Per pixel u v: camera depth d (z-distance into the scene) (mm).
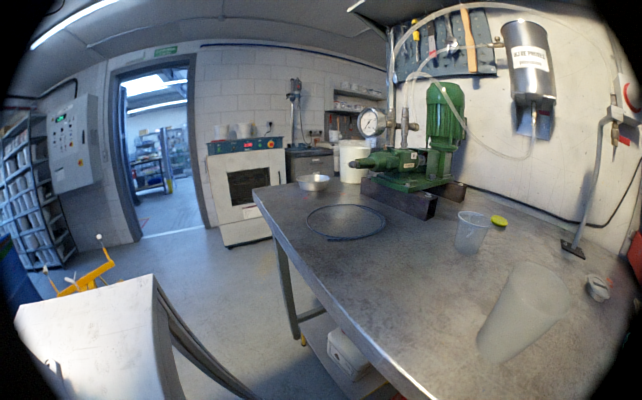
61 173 643
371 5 462
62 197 780
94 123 904
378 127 352
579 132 156
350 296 193
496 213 384
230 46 1552
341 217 392
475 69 358
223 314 987
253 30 1436
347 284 211
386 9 474
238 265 1498
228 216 1581
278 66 1927
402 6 432
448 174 489
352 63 2384
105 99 940
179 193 3511
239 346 785
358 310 173
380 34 615
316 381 631
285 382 615
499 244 253
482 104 431
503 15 209
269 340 856
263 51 1765
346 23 1412
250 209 1672
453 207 434
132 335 95
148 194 3481
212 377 254
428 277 210
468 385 69
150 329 114
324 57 2156
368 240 306
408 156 385
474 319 133
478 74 396
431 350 115
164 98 5568
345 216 397
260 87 1922
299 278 1394
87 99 680
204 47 1405
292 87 1968
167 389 67
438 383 82
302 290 1271
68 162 698
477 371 78
